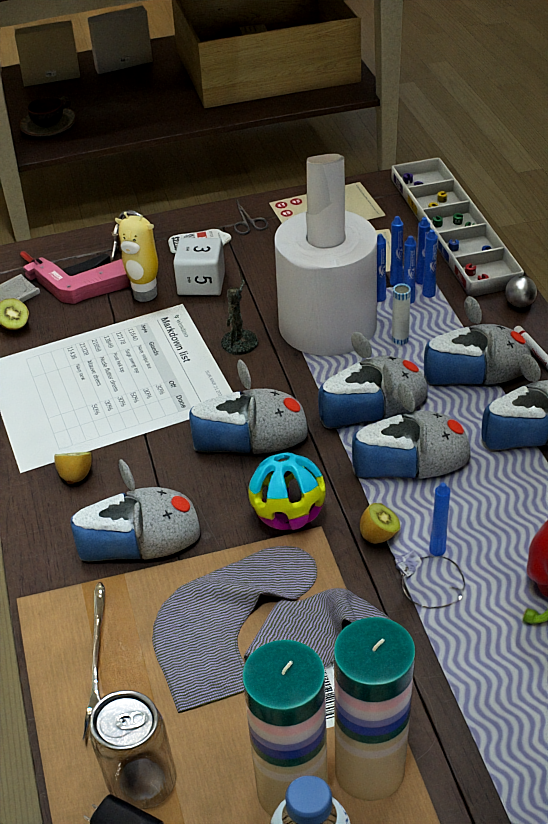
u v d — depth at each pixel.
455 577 1.178
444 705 1.068
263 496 1.275
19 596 1.185
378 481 1.282
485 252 1.554
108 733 0.935
